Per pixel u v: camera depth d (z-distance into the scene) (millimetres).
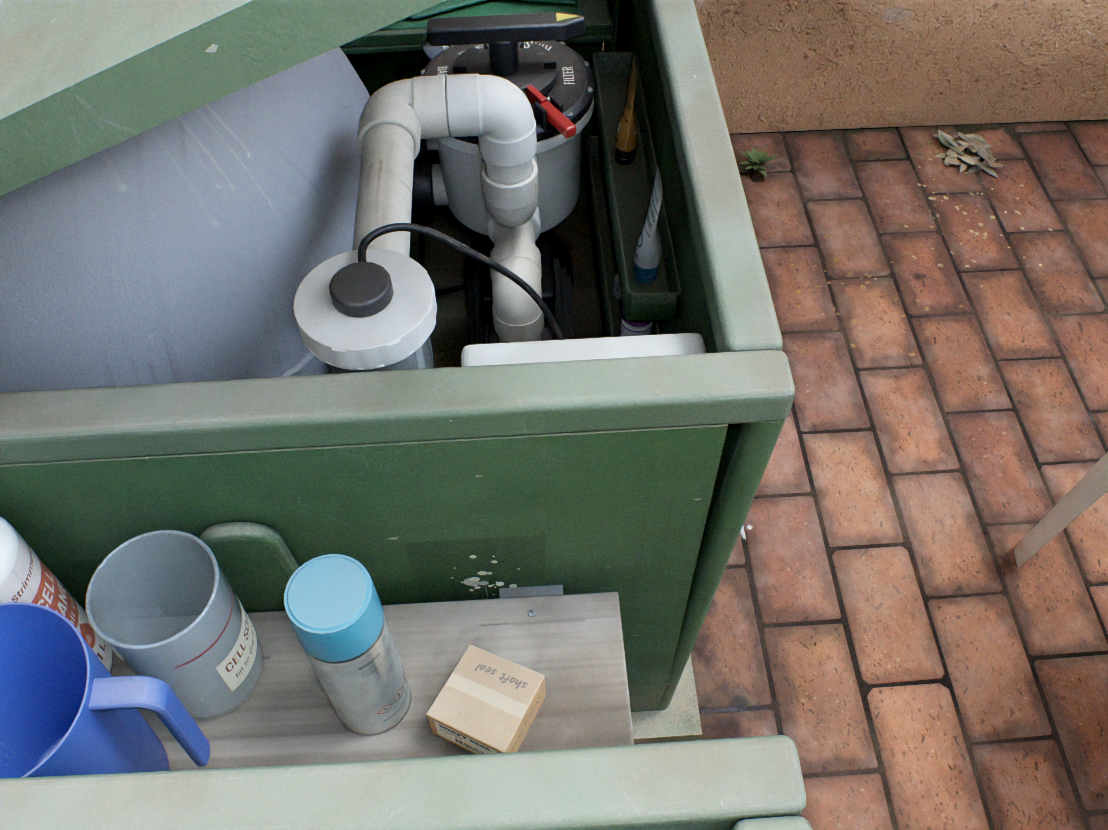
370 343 753
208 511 800
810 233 1860
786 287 1777
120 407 714
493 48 1149
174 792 551
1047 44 1907
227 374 1004
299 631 702
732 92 1960
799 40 1875
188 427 708
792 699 1326
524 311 1162
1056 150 1997
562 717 855
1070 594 1408
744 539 1475
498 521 841
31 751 821
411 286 788
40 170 509
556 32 1136
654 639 1081
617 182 1267
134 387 726
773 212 1896
